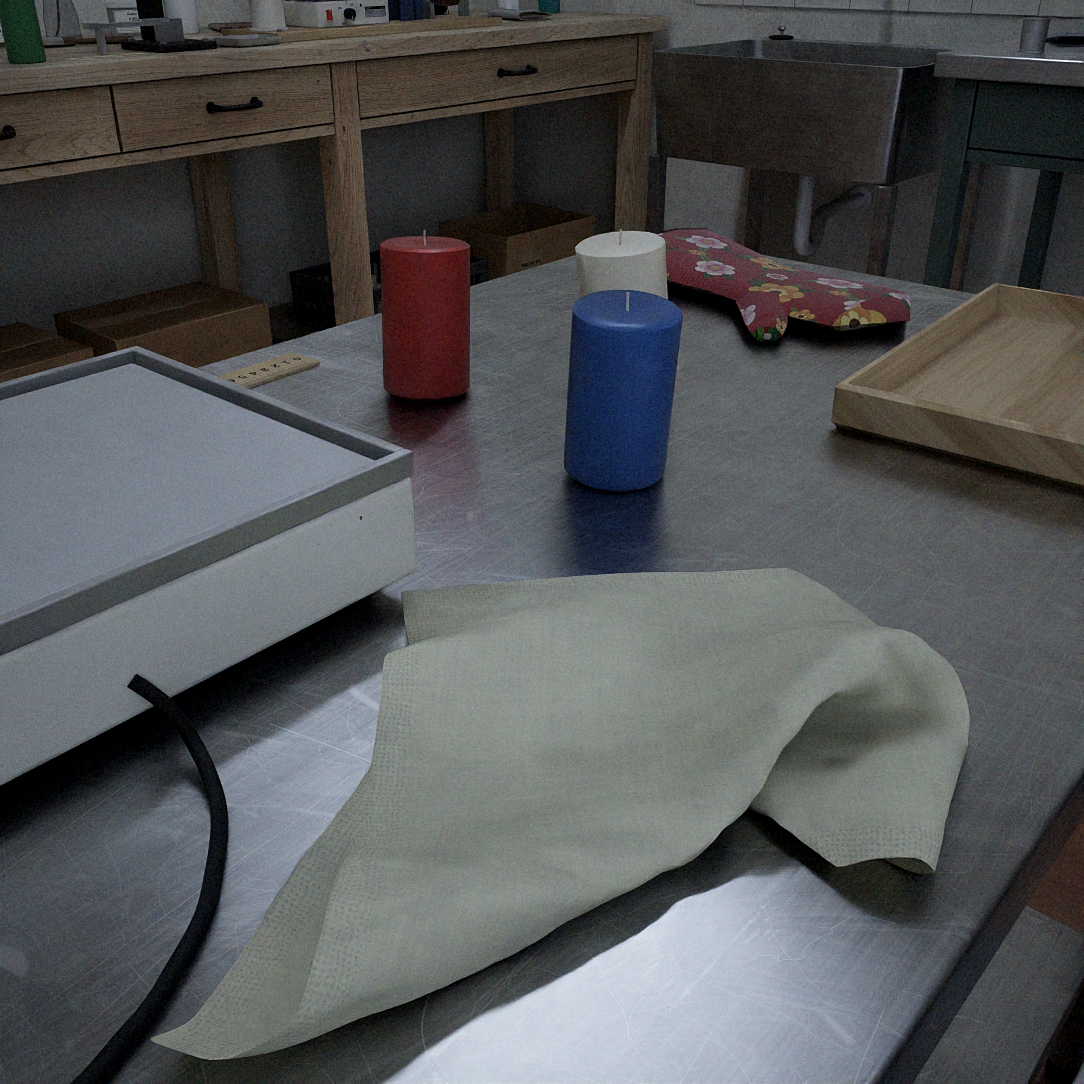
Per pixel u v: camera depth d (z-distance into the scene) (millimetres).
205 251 2814
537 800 401
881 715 444
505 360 836
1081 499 625
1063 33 2369
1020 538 584
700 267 989
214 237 2770
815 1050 315
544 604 474
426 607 523
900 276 2855
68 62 1884
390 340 742
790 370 814
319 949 306
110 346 2237
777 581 535
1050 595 534
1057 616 517
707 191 3139
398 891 327
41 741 402
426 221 3415
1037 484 642
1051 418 709
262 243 2993
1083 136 1898
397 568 519
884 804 379
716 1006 329
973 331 867
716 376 803
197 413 554
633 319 594
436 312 727
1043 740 437
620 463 622
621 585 535
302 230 3078
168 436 528
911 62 2554
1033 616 517
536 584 542
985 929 360
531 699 439
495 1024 323
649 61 3030
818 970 340
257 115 2178
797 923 356
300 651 494
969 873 375
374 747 420
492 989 334
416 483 647
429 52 2411
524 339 880
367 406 754
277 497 470
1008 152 1999
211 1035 316
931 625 511
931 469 661
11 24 1837
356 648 496
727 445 694
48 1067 312
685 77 2457
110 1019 326
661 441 628
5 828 396
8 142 1843
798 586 525
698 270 984
